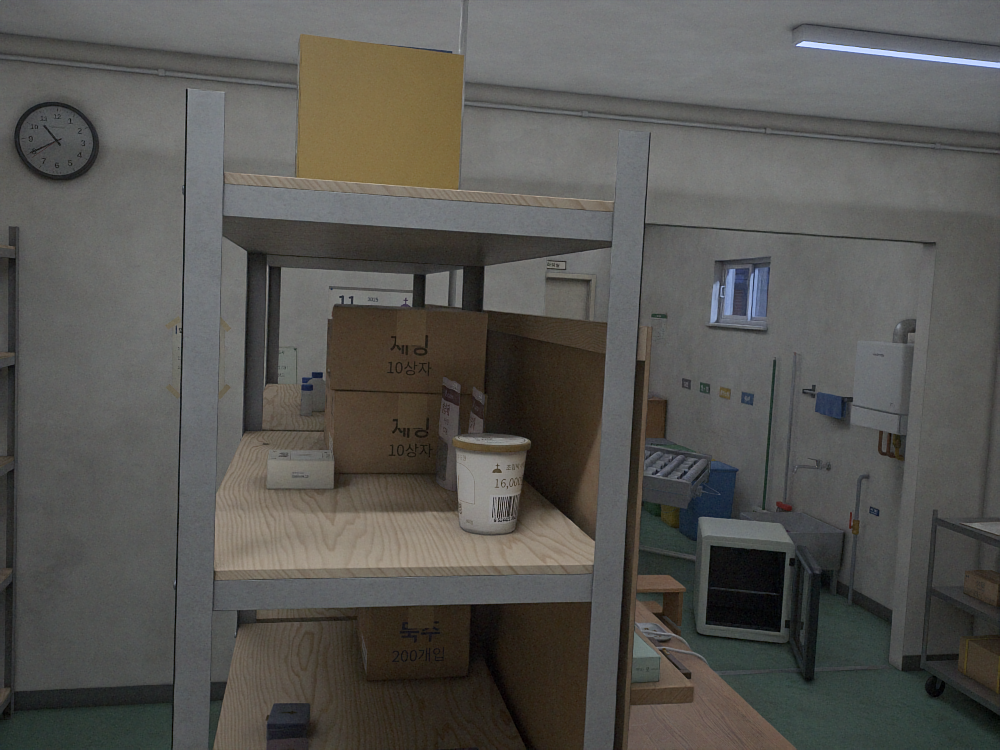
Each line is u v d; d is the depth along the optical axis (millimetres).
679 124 4194
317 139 1564
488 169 4044
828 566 5880
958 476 4683
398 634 1705
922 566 4684
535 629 1514
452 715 1580
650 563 6436
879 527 5564
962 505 4703
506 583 1041
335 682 1691
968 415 4665
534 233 1013
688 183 4245
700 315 8179
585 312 9666
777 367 6817
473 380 1547
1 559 3762
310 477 1388
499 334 1873
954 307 4594
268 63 3813
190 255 937
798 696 4325
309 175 1565
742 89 3886
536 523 1243
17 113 3634
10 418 3679
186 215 933
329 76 1561
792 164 4346
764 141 4306
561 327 1372
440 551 1083
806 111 4249
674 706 2166
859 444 5787
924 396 4602
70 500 3798
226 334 3870
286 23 3252
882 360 5164
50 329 3726
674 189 4233
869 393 5272
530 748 1523
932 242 4562
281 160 3857
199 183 933
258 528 1148
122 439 3820
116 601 3871
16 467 3689
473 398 1359
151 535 3877
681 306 8601
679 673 1258
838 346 6047
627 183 1028
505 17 3056
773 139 4314
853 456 5846
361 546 1088
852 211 4432
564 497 1371
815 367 6310
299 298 3921
